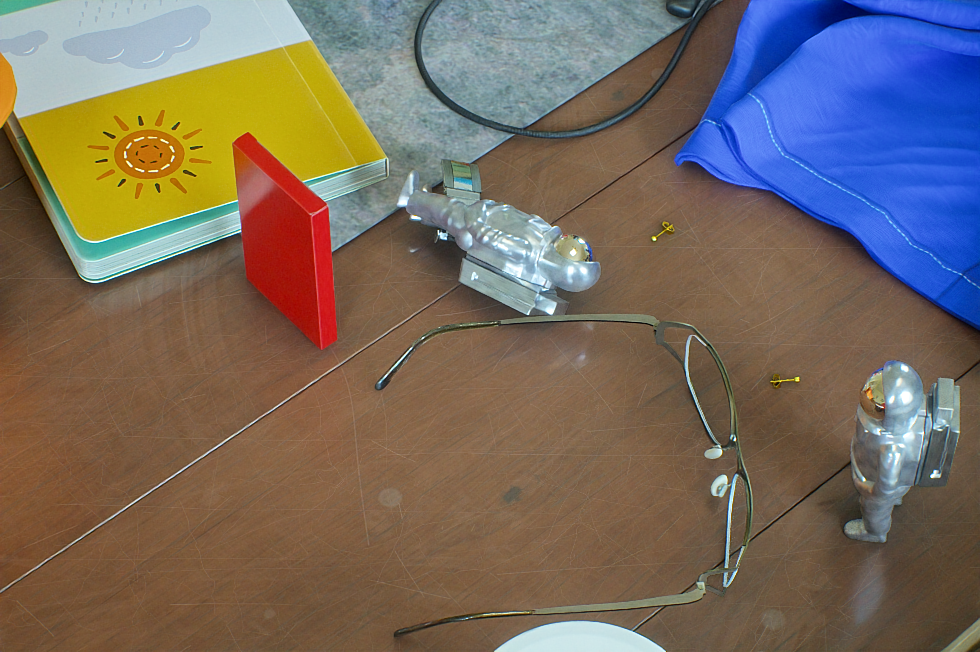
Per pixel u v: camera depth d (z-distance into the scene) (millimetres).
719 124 1197
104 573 1060
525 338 1141
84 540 1070
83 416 1112
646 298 1156
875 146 1205
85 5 1236
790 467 1096
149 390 1121
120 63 1211
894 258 1165
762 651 1037
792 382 1126
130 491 1086
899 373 1002
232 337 1140
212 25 1234
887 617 1048
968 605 1052
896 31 1218
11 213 1187
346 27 1261
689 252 1174
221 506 1082
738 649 1038
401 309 1151
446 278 1163
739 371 1129
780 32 1246
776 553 1068
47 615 1046
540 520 1078
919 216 1180
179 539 1071
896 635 1042
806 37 1255
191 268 1166
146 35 1225
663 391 1122
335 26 1262
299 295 1121
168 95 1199
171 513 1079
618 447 1102
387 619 1046
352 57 1248
